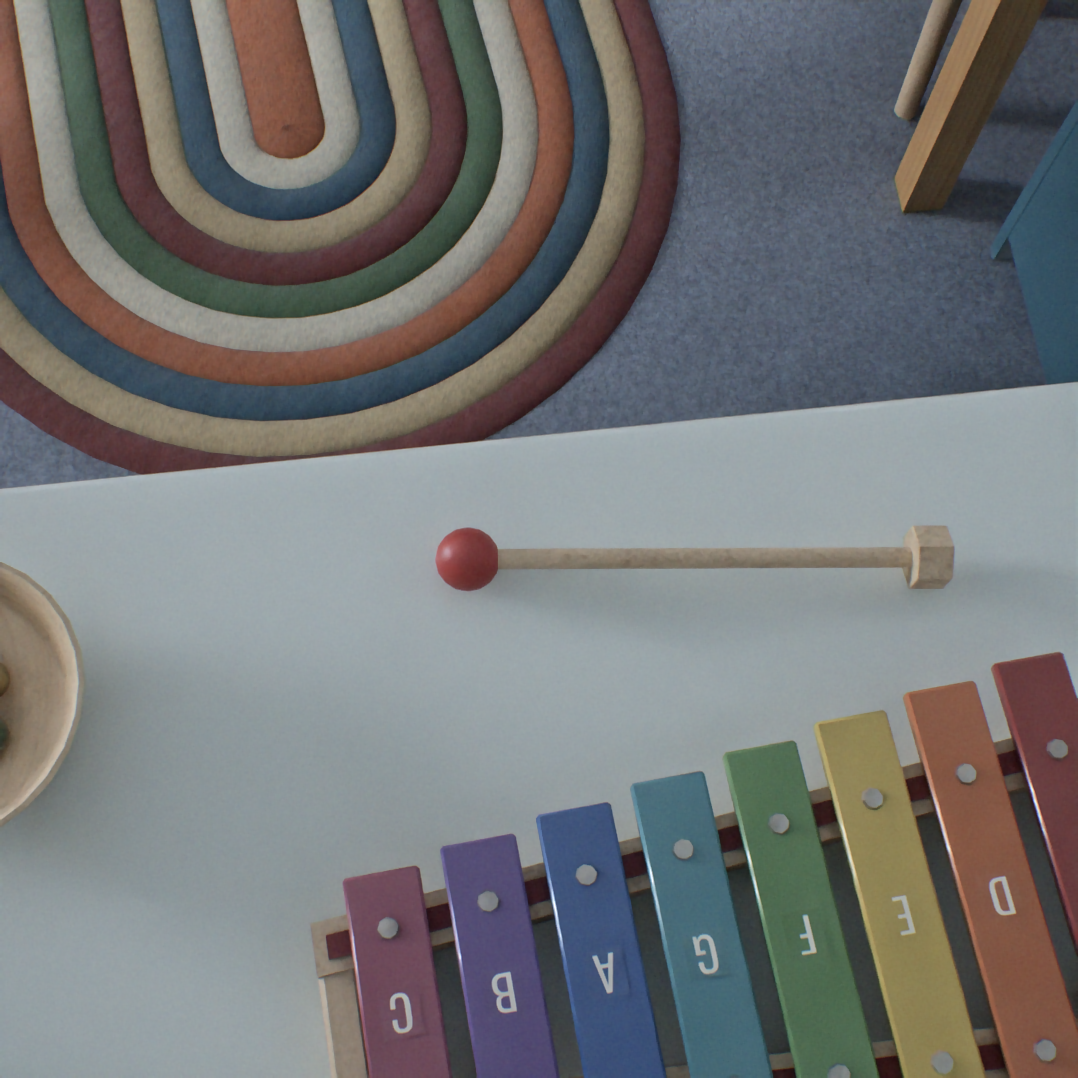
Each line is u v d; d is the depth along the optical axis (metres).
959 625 0.576
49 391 1.543
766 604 0.578
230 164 1.642
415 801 0.549
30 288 1.580
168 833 0.544
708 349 1.575
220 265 1.593
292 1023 0.522
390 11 1.710
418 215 1.617
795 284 1.603
